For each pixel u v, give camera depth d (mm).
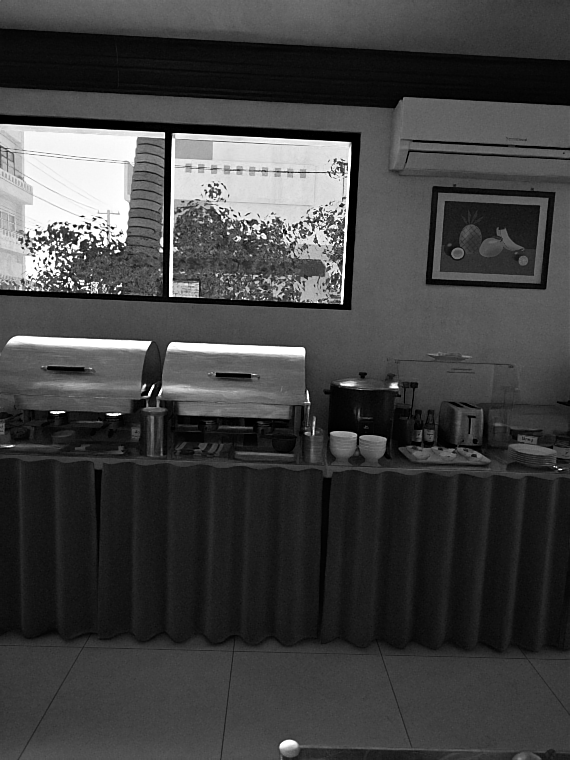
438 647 2107
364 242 2689
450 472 2094
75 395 2200
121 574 2096
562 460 2255
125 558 2096
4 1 2242
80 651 2040
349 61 2542
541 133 2431
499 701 1861
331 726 1713
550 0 2080
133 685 1864
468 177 2627
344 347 2747
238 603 2129
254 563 2049
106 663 1975
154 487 2040
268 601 2125
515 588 2141
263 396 2217
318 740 1653
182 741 1627
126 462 2043
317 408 2780
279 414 2283
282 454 2180
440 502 2045
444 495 2034
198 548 2099
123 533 2080
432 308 2734
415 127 2416
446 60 2538
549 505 2047
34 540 2030
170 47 2509
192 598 2105
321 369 2757
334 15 2243
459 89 2597
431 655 2106
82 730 1653
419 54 2514
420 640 2143
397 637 2095
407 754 605
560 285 2736
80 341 2316
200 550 2102
